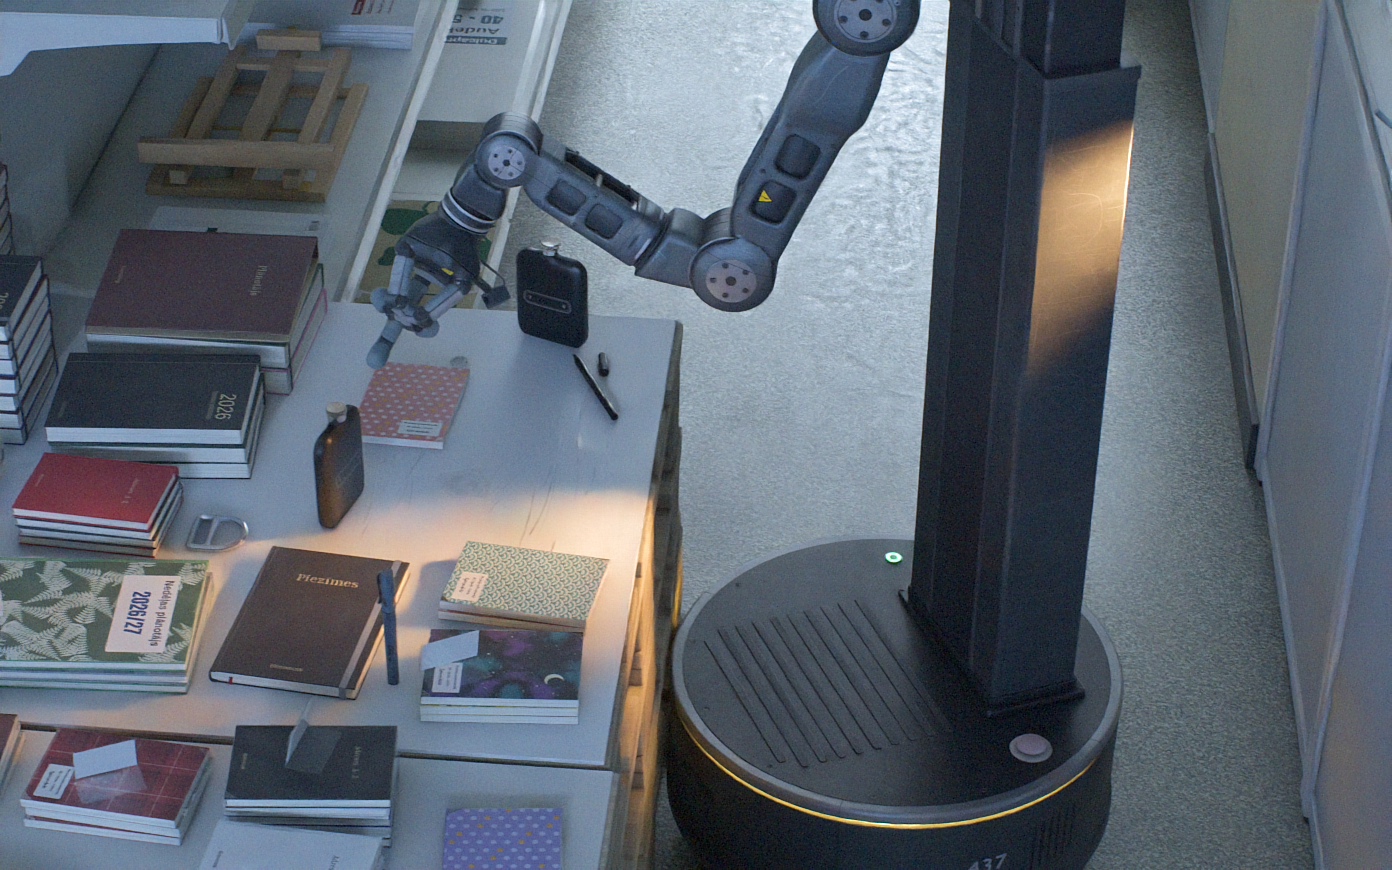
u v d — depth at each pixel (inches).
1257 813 137.88
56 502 115.96
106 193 145.84
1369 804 120.94
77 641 109.30
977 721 128.36
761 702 129.38
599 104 199.07
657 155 192.93
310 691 108.90
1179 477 161.79
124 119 152.65
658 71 203.40
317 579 114.00
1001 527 123.97
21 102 134.63
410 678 109.78
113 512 115.42
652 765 127.09
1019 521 123.35
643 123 196.76
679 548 136.71
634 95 200.25
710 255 117.24
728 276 117.55
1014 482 122.07
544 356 129.05
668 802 138.38
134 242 129.92
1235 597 152.42
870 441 164.53
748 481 161.08
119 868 100.67
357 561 115.03
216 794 104.10
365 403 124.95
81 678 108.65
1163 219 186.48
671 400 127.58
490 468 121.64
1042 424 120.84
